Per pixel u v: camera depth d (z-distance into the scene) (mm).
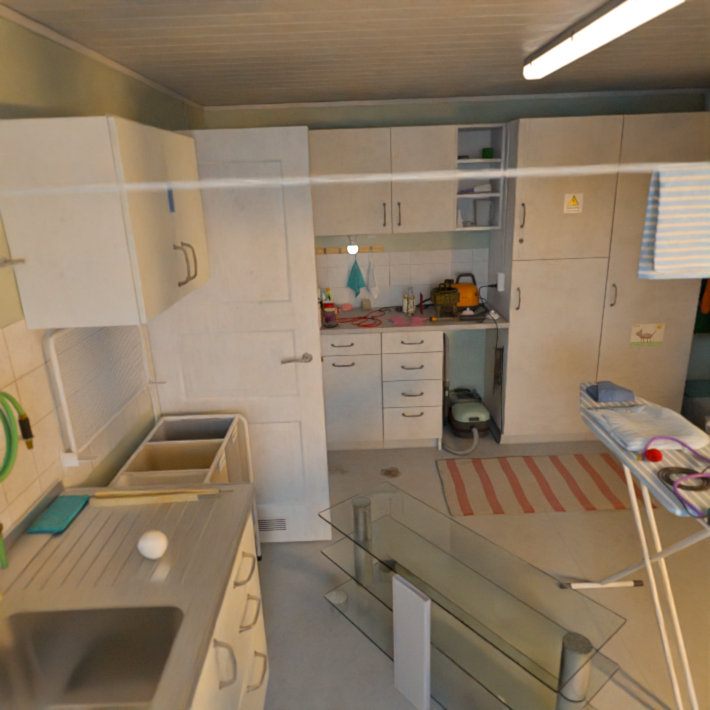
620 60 2657
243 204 2362
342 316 3832
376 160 3444
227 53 2215
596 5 1759
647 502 2114
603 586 2492
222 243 2411
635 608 2377
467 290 3765
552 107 3687
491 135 3698
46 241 1529
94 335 2021
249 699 1645
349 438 3758
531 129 3169
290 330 2539
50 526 1543
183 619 1205
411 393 3663
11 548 1466
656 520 2966
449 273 4013
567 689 1621
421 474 3513
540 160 3222
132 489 1731
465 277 4024
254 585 1785
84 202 1498
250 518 1762
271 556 2795
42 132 1442
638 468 1786
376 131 3391
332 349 3560
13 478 1517
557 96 3655
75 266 1551
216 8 1647
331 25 1872
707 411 4019
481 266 4001
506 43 2223
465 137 3719
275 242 2413
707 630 2250
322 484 2783
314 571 2676
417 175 519
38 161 1464
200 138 2274
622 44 2318
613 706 1946
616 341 3572
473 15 1818
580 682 1600
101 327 2010
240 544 1604
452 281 3814
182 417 2518
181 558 1410
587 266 3418
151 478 2051
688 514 1521
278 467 2755
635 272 3434
